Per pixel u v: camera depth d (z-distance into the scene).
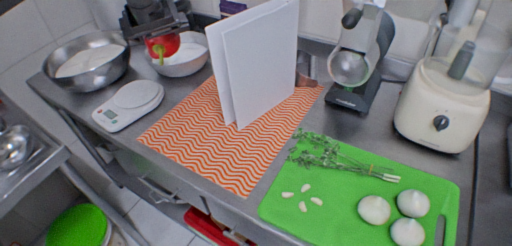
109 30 1.008
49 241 1.107
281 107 0.803
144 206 1.561
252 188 0.613
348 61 0.681
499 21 0.626
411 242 0.459
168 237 1.425
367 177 0.607
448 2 0.640
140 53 1.080
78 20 1.153
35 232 1.296
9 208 0.635
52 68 0.909
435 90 0.599
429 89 0.604
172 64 0.848
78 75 0.796
